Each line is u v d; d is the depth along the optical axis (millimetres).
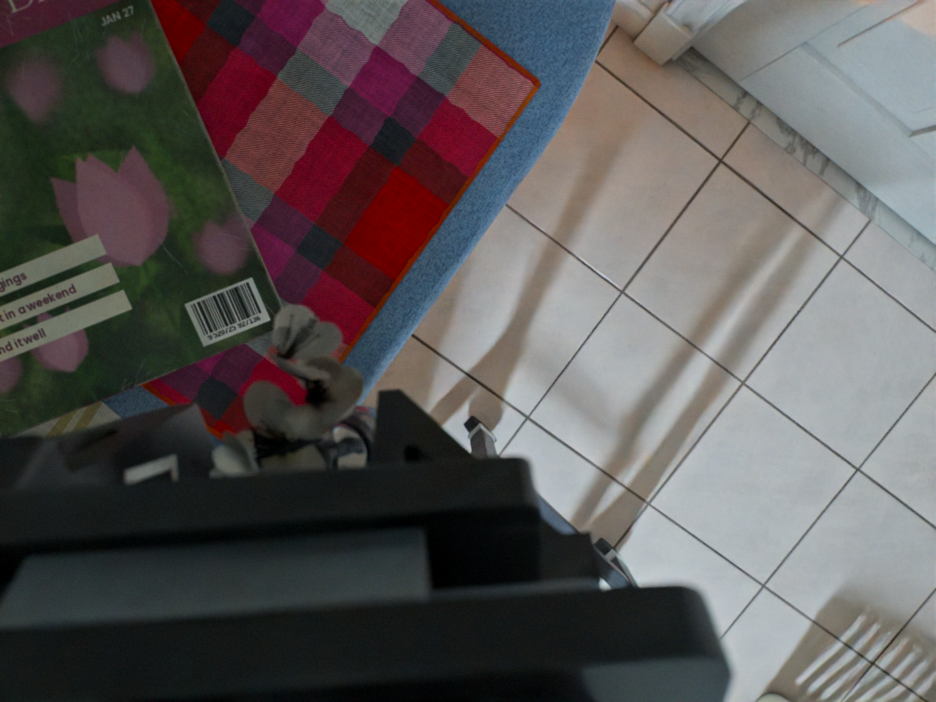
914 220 1315
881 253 1358
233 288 446
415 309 462
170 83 429
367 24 435
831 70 1072
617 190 1322
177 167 435
